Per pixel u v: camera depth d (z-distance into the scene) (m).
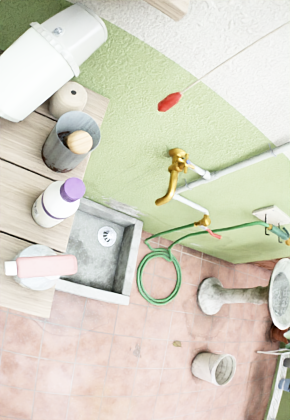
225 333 1.925
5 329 1.100
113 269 1.456
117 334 1.435
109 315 1.437
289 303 1.468
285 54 0.432
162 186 1.102
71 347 1.268
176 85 0.596
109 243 1.445
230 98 0.598
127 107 0.700
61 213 0.411
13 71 0.370
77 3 0.368
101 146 0.901
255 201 1.072
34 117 0.532
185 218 1.384
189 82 0.579
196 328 1.769
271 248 1.616
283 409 1.942
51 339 1.221
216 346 1.845
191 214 1.322
